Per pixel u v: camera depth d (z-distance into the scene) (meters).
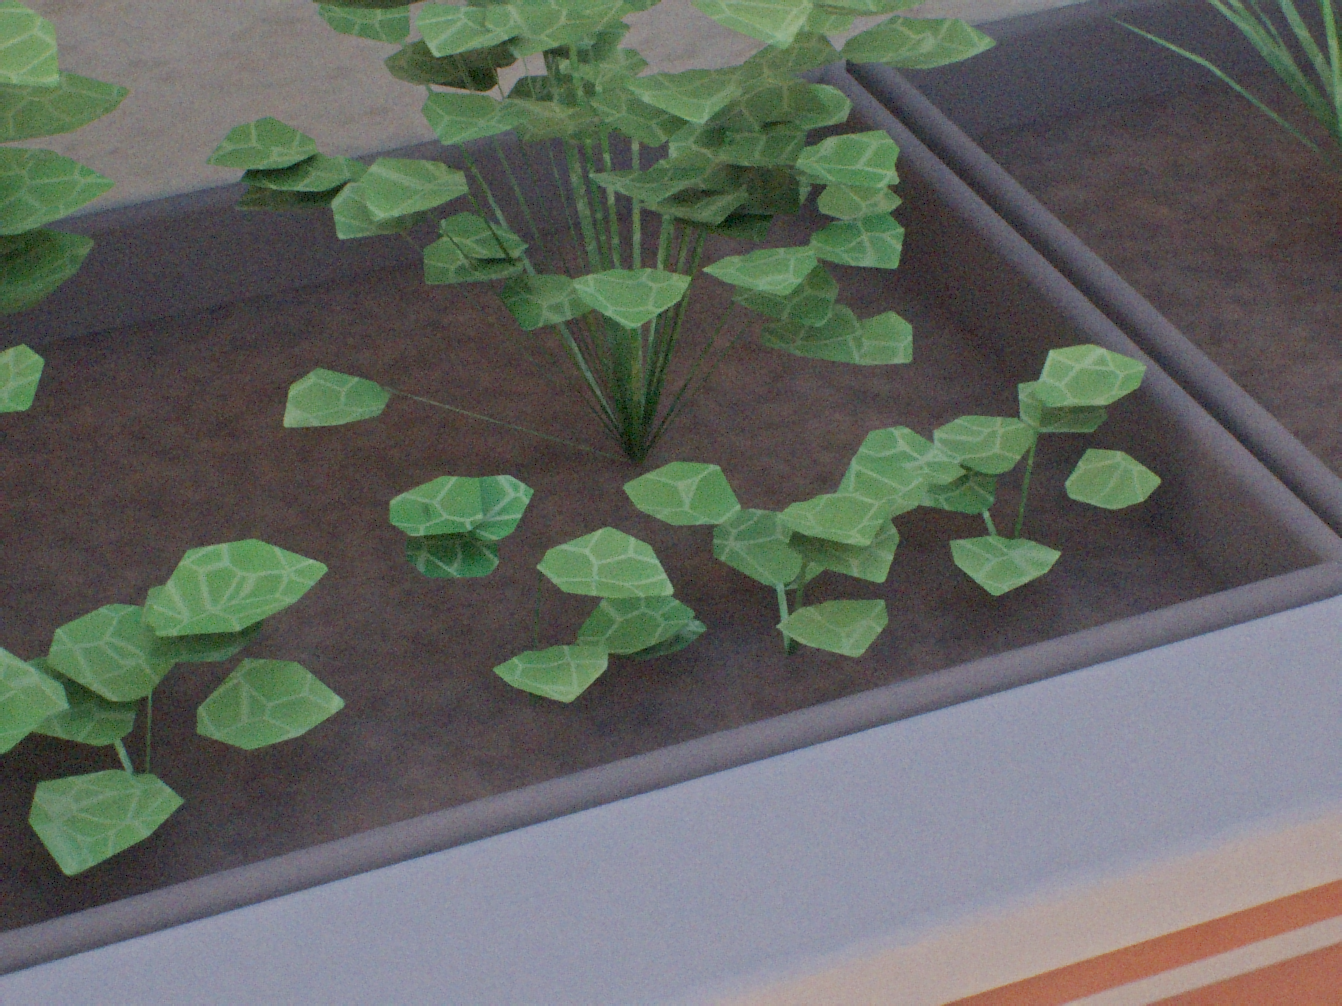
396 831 0.830
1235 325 1.096
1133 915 0.825
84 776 0.883
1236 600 0.905
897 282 1.123
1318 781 0.841
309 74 1.107
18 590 0.984
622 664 0.950
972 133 1.208
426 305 1.115
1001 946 0.811
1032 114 1.215
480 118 0.897
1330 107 1.221
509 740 0.922
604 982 0.784
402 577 0.987
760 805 0.836
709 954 0.791
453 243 0.939
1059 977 0.838
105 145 1.091
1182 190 1.172
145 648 0.879
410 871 0.818
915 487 0.931
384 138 1.131
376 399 0.953
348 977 0.787
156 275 1.104
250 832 0.891
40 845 0.888
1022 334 1.065
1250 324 1.097
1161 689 0.873
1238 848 0.828
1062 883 0.812
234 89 1.099
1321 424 1.047
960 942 0.805
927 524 1.005
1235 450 0.965
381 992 0.782
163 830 0.892
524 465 1.035
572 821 0.832
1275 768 0.845
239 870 0.819
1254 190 1.171
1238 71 1.243
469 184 1.134
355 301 1.118
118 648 0.914
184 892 0.813
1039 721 0.863
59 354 1.093
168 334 1.103
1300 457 0.962
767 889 0.810
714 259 1.137
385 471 1.033
